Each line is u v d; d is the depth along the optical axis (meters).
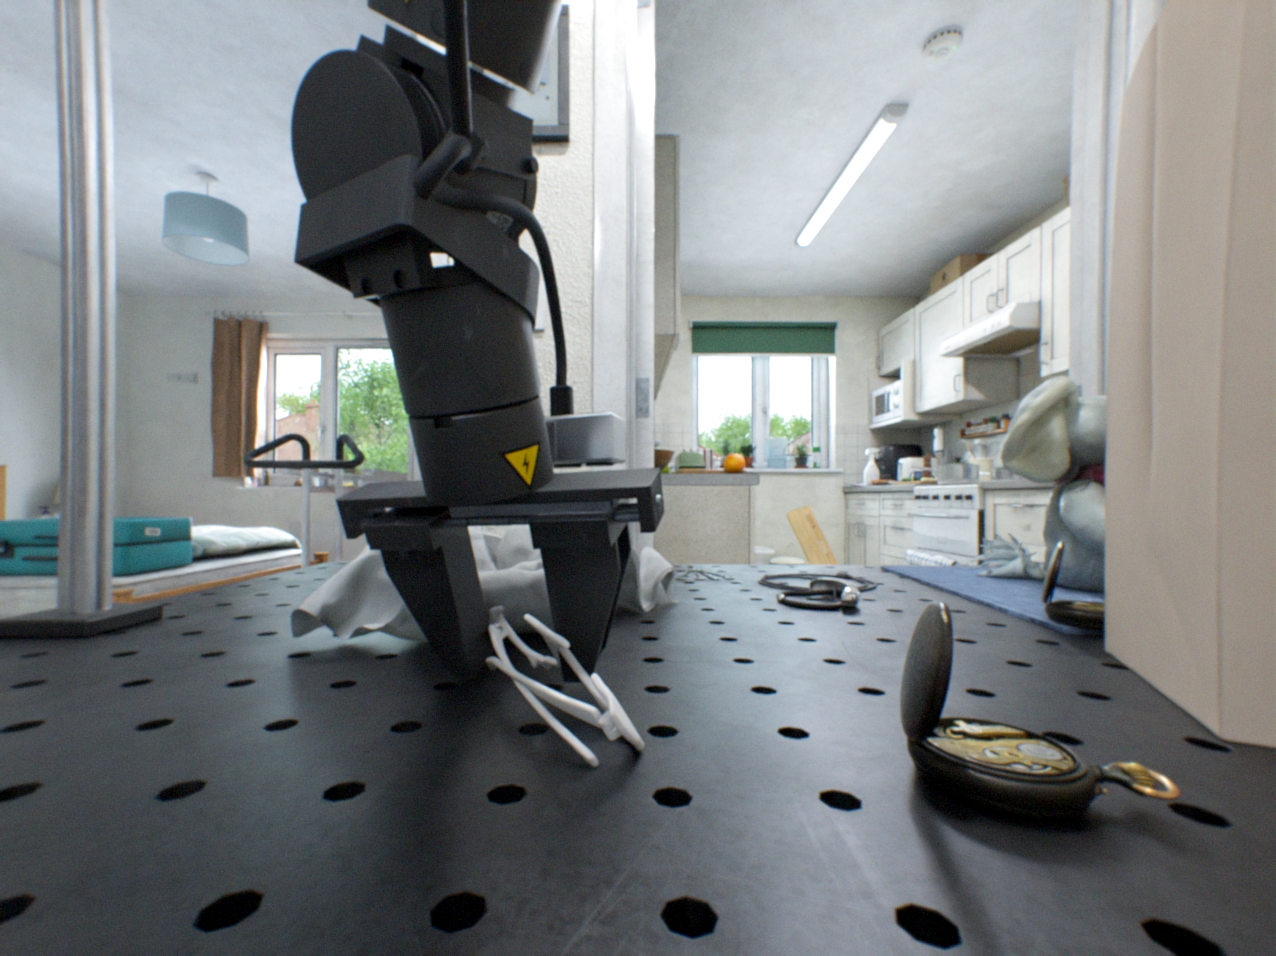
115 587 2.142
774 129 2.416
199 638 0.371
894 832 0.158
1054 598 0.508
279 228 3.327
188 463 4.461
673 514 2.006
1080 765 0.173
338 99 0.185
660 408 4.412
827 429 4.531
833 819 0.164
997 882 0.139
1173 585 0.262
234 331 4.344
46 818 0.167
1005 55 2.035
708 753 0.206
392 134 0.181
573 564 0.247
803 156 2.605
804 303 4.406
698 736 0.221
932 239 3.436
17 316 3.690
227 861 0.146
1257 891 0.140
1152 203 0.290
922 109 2.298
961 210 3.093
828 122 2.371
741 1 1.803
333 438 4.600
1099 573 0.524
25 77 2.198
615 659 0.327
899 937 0.121
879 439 4.385
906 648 0.352
